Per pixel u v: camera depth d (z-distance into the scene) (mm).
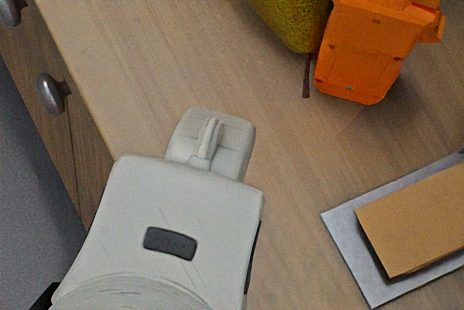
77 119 1083
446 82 816
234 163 551
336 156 793
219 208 500
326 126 800
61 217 1572
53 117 1264
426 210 770
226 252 498
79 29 809
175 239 497
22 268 1547
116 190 502
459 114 809
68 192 1468
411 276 768
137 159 507
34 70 1241
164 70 804
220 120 589
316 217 779
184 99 798
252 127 596
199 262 497
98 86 797
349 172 791
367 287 763
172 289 489
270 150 791
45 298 525
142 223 499
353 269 766
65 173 1401
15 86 1624
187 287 496
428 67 818
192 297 493
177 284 494
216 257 497
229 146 558
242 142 566
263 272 765
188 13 818
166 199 501
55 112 949
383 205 769
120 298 470
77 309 468
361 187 788
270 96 803
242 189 504
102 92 796
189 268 497
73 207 1577
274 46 815
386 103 808
